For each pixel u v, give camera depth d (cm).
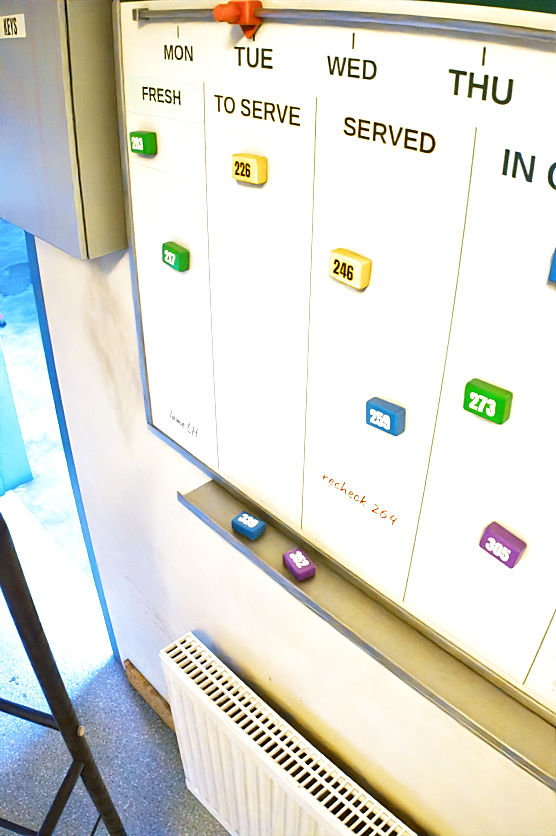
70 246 84.8
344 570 76.6
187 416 91.1
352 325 61.4
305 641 93.8
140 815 143.2
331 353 64.9
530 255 45.4
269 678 108.2
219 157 66.0
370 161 52.5
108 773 152.1
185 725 118.0
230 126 63.0
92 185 80.2
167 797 147.7
